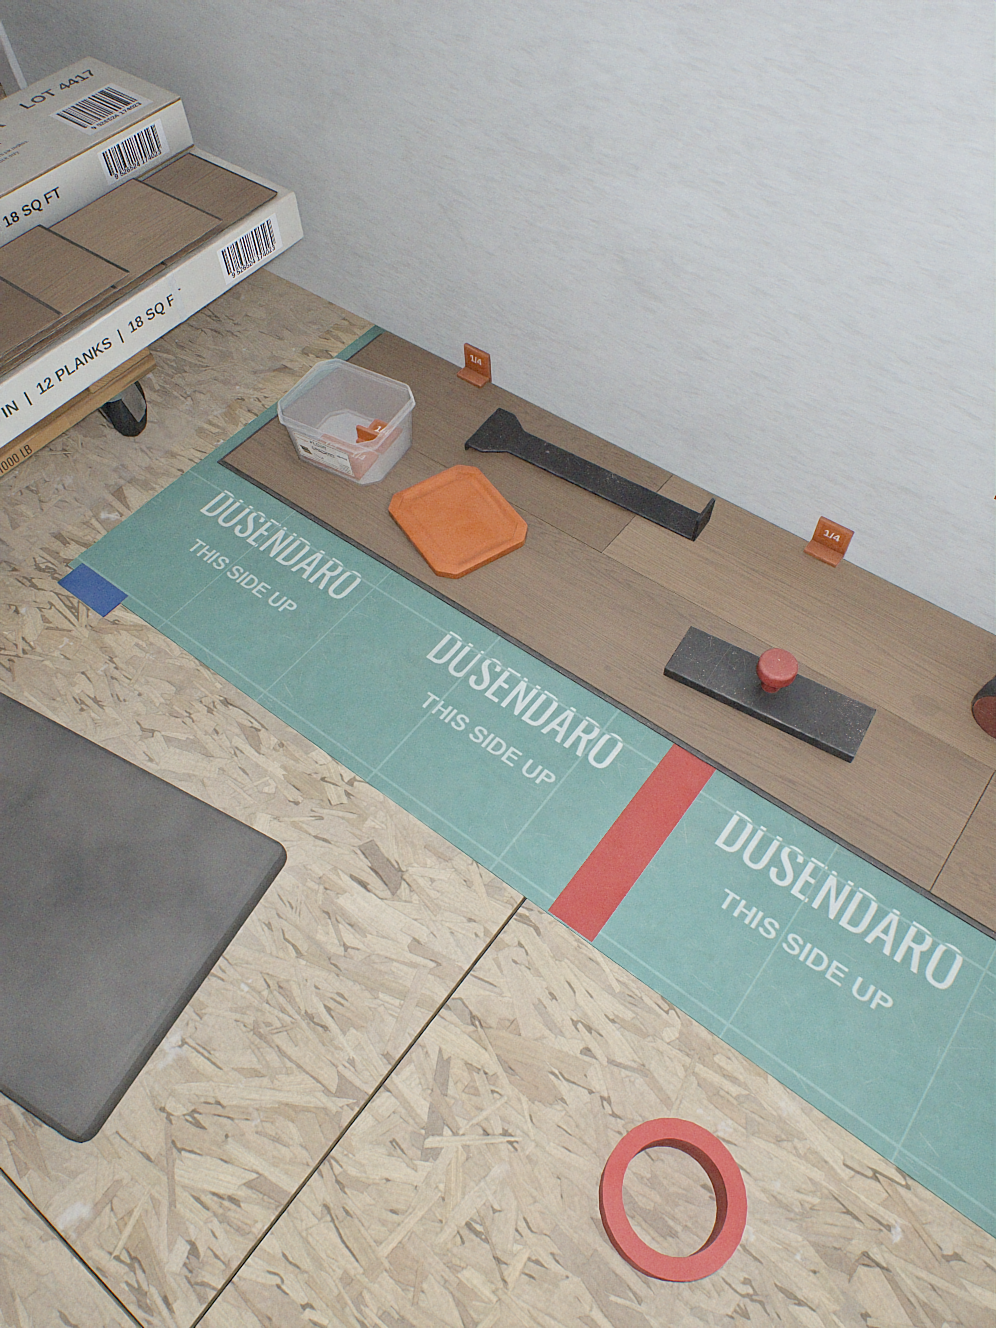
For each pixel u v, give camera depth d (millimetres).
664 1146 751
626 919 851
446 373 1251
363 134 1087
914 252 790
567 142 926
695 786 921
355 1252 717
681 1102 769
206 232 1072
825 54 729
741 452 1061
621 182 919
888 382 887
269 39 1077
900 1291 697
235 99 1181
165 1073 790
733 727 951
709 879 870
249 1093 780
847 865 874
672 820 902
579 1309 695
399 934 850
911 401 886
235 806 922
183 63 1196
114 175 1130
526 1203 733
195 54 1170
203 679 1003
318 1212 732
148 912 829
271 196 1123
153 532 1115
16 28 1368
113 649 1027
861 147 759
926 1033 793
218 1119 770
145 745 961
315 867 886
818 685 953
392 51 981
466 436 1186
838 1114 761
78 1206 738
